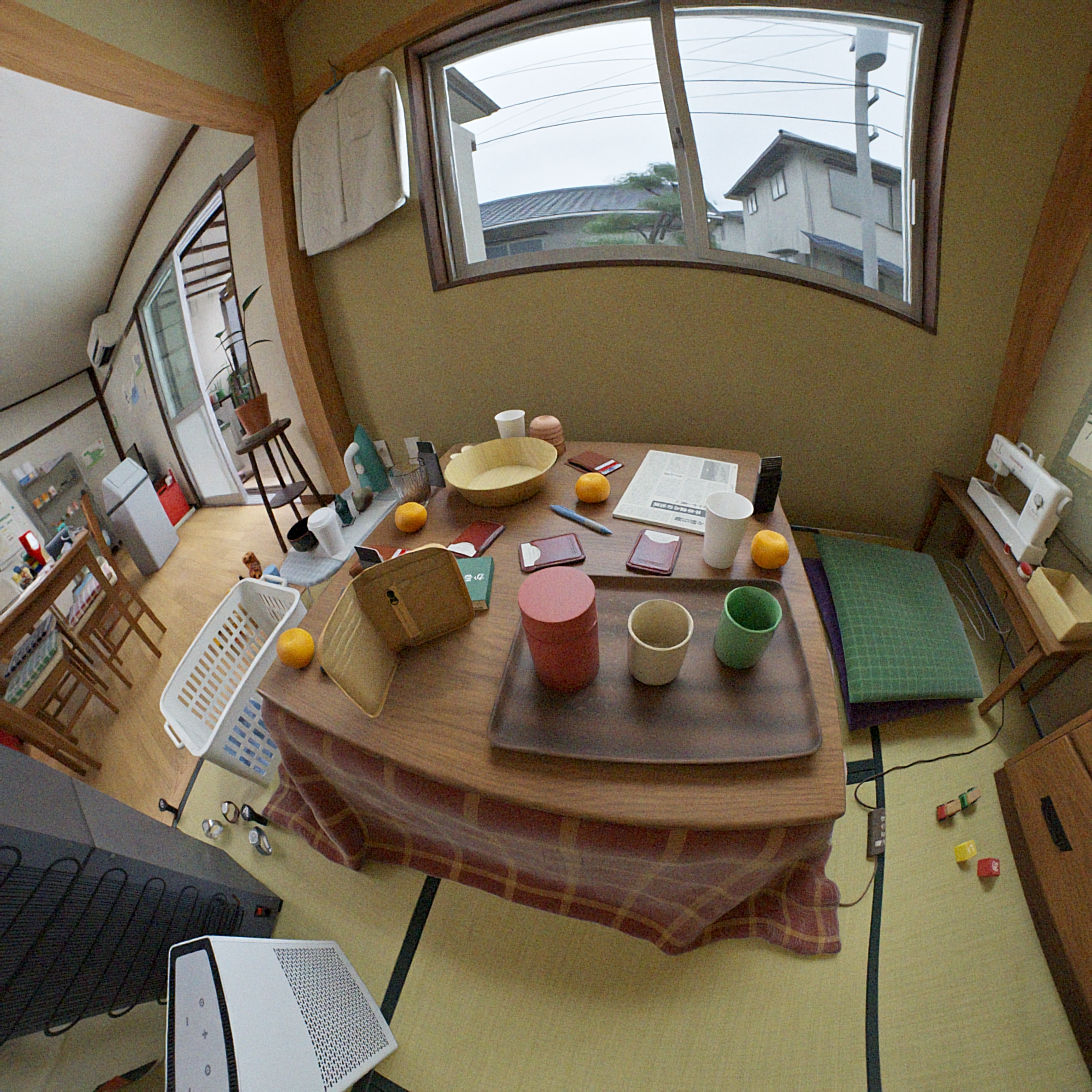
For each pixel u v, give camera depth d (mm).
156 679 853
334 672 334
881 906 264
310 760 468
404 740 376
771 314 772
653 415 1084
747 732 337
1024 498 488
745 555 547
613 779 329
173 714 548
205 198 504
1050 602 274
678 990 281
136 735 622
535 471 802
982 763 363
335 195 612
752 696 368
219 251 1384
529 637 362
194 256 1149
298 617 784
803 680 362
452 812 350
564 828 318
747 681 384
